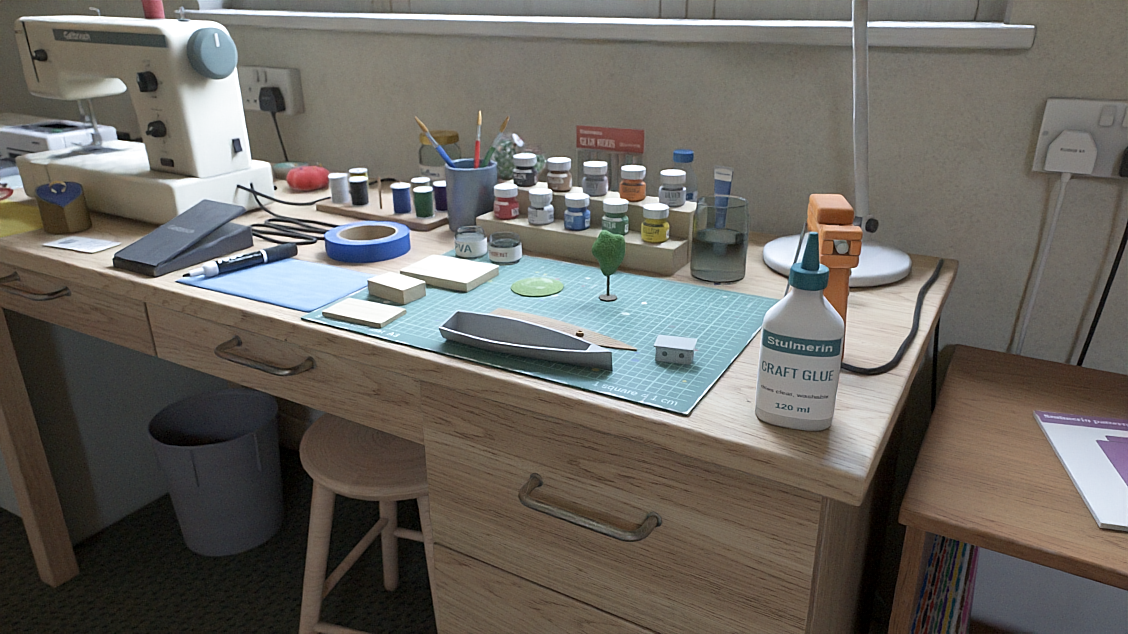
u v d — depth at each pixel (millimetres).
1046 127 978
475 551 891
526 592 870
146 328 1113
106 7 1839
